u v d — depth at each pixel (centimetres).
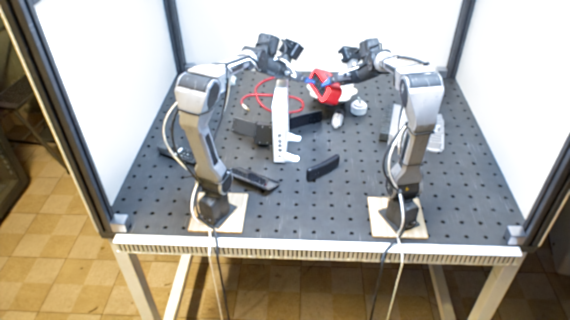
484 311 138.3
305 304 203.9
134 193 132.5
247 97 173.8
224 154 146.4
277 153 139.2
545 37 114.2
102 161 122.1
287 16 174.2
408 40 178.2
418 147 102.7
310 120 158.3
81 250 229.4
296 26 176.7
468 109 165.7
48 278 216.1
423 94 95.6
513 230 115.1
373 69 122.4
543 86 114.7
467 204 127.5
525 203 122.8
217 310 202.0
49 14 95.3
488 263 116.6
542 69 115.3
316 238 118.4
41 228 241.3
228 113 165.2
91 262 223.4
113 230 120.1
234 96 174.4
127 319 198.8
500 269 125.5
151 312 148.9
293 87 179.3
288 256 119.1
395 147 148.4
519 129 127.3
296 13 173.3
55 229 240.7
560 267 210.1
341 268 219.2
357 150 147.3
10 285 213.1
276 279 214.6
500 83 140.7
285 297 206.9
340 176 137.4
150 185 135.1
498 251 114.7
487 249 115.3
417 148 102.9
